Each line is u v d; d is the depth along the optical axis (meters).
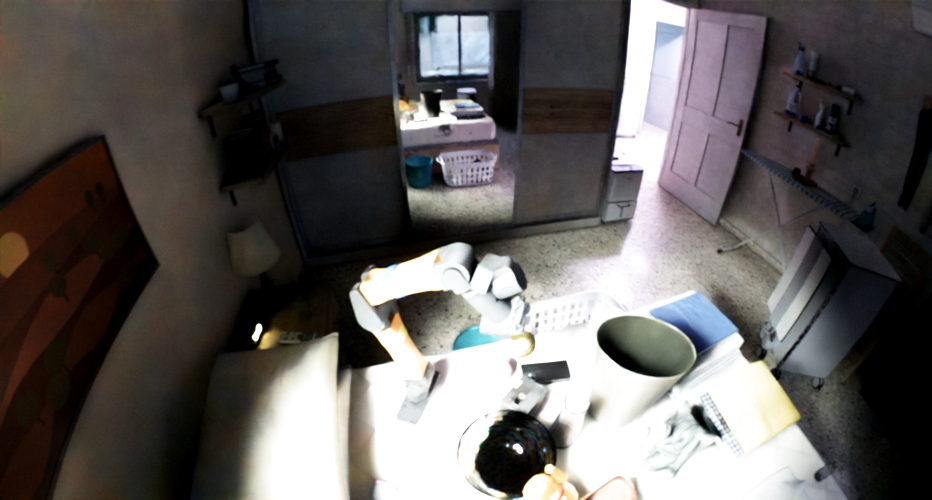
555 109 2.225
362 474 0.772
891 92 0.966
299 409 0.672
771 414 0.706
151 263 0.704
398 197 2.342
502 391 0.996
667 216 3.017
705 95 2.640
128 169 0.640
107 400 0.456
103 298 0.499
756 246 2.492
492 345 1.157
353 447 0.836
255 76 1.358
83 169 0.449
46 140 0.340
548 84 2.110
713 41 2.328
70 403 0.333
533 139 2.323
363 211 2.336
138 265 0.646
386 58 1.800
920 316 0.947
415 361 0.852
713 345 0.938
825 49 1.373
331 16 1.575
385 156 2.152
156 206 0.774
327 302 1.386
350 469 0.781
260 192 1.683
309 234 2.326
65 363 0.349
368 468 0.788
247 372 0.742
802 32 1.507
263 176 1.268
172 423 0.667
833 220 1.683
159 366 0.684
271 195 1.858
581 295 1.803
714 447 0.758
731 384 0.820
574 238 2.710
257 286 1.503
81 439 0.342
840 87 1.297
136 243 0.645
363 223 2.388
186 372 0.806
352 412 0.929
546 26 1.874
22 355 0.246
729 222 2.795
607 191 2.714
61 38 0.315
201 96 1.038
